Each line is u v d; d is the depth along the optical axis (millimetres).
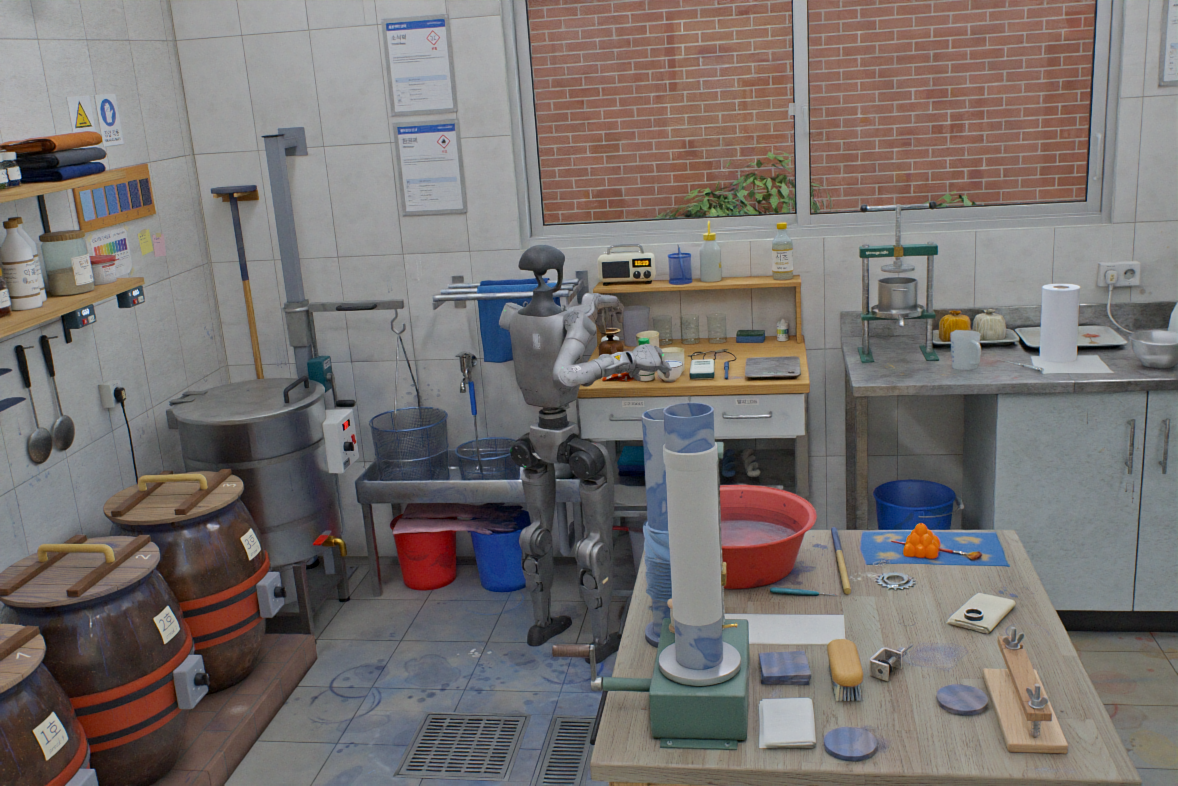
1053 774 1657
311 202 4173
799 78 3826
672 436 1719
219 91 4109
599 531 3575
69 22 3482
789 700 1868
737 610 2208
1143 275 3799
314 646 3759
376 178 4110
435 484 4028
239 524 3383
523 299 3913
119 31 3748
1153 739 3048
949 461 4078
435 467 4129
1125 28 3599
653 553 2059
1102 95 3698
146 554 2974
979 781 1669
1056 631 2049
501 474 4087
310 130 4097
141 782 2965
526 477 3676
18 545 3194
